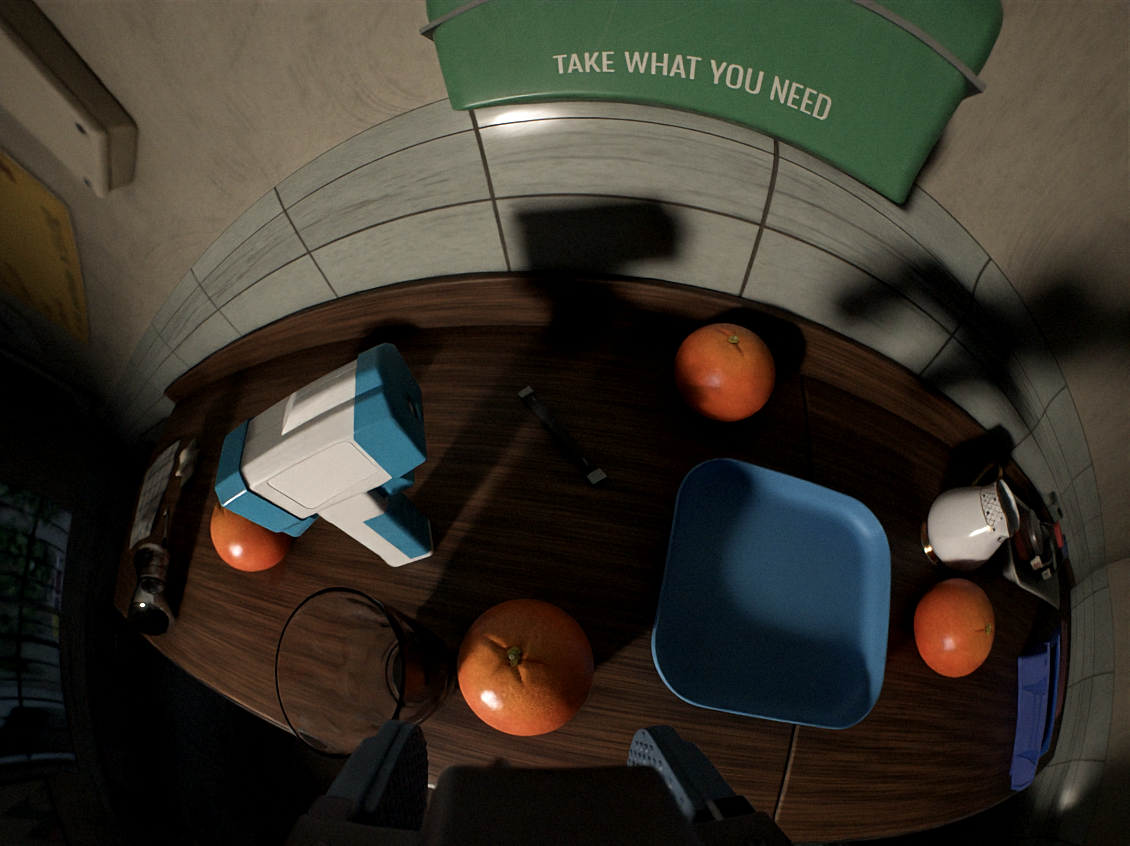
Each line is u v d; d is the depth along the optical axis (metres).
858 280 0.159
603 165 0.129
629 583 0.259
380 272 0.240
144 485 0.324
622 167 0.129
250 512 0.133
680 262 0.215
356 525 0.195
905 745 0.227
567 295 0.259
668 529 0.264
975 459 0.251
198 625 0.277
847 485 0.263
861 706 0.222
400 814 0.085
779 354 0.268
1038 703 0.163
